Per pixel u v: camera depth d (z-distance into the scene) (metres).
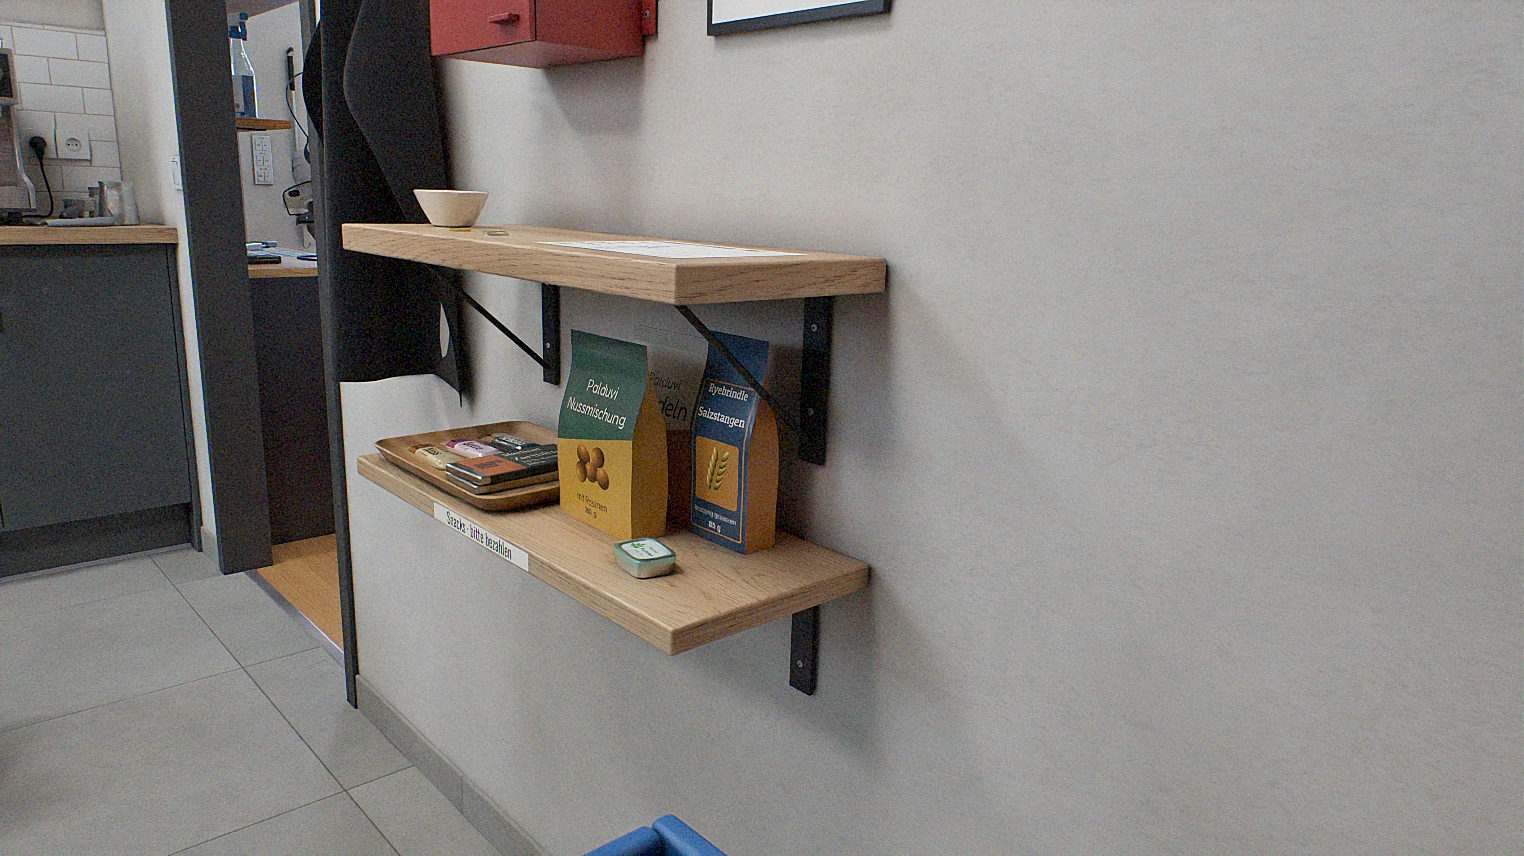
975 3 0.771
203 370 2.578
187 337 2.703
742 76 0.973
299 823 1.674
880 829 0.968
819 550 0.958
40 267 2.485
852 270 0.837
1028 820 0.835
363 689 2.000
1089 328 0.736
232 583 2.646
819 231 0.924
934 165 0.819
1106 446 0.738
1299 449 0.639
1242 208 0.645
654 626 0.793
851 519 0.942
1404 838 0.623
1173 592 0.714
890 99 0.844
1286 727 0.668
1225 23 0.638
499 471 1.089
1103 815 0.781
